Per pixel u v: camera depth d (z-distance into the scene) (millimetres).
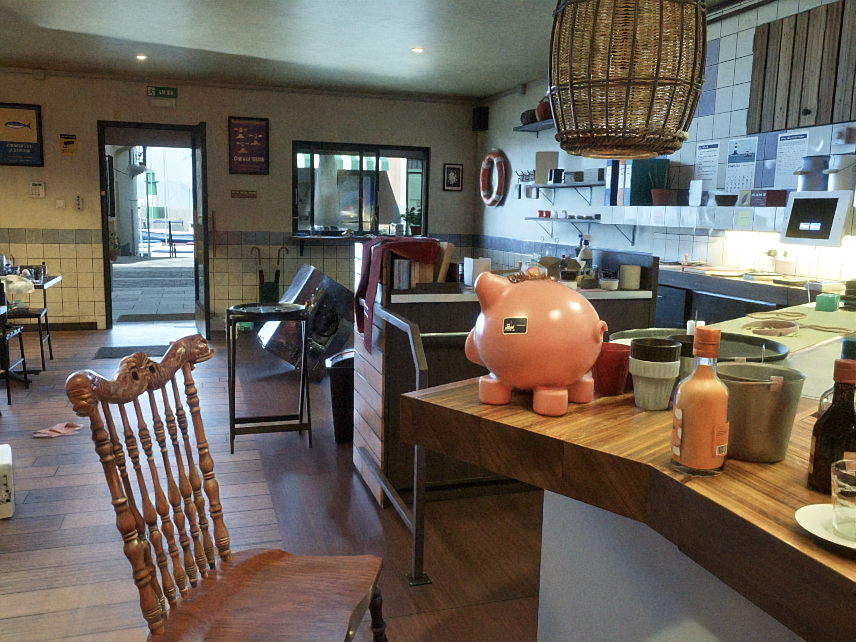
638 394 1274
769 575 789
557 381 1223
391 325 3152
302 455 3954
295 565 1828
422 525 2616
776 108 4007
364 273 3365
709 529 880
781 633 895
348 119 8147
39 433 4224
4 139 7165
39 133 7237
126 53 6305
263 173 7933
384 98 8215
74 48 6155
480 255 8608
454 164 8572
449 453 1261
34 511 3174
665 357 1236
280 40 5662
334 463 3842
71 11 4956
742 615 958
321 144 8161
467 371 3292
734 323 2299
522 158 7457
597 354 1243
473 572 2722
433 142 8479
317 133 8067
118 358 6297
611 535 1257
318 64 6581
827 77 3685
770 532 789
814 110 3766
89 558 2767
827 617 718
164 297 10422
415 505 2604
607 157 1542
